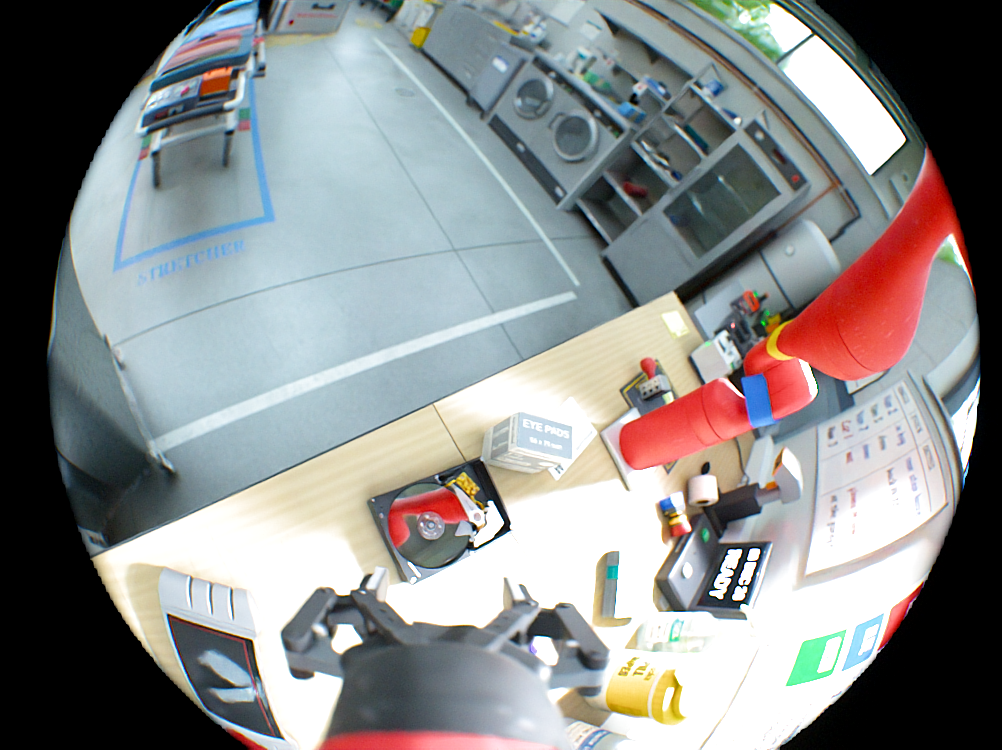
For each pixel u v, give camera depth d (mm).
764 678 243
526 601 158
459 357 1571
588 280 2451
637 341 782
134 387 706
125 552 139
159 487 658
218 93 636
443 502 372
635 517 541
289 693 182
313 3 1954
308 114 1745
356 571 303
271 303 1180
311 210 1464
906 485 294
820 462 620
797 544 470
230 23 638
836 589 289
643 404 684
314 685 205
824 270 1549
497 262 2006
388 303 1492
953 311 377
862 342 168
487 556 388
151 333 813
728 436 438
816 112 1387
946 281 476
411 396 1362
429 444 419
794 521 537
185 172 1080
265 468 934
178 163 1058
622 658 350
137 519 542
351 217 1583
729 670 313
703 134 2178
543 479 483
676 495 580
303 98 1791
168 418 772
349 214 1584
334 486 334
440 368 1492
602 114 2169
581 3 2212
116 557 122
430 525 352
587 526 484
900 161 957
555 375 588
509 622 129
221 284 1071
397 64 2782
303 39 2226
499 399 506
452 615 329
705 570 528
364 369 1300
